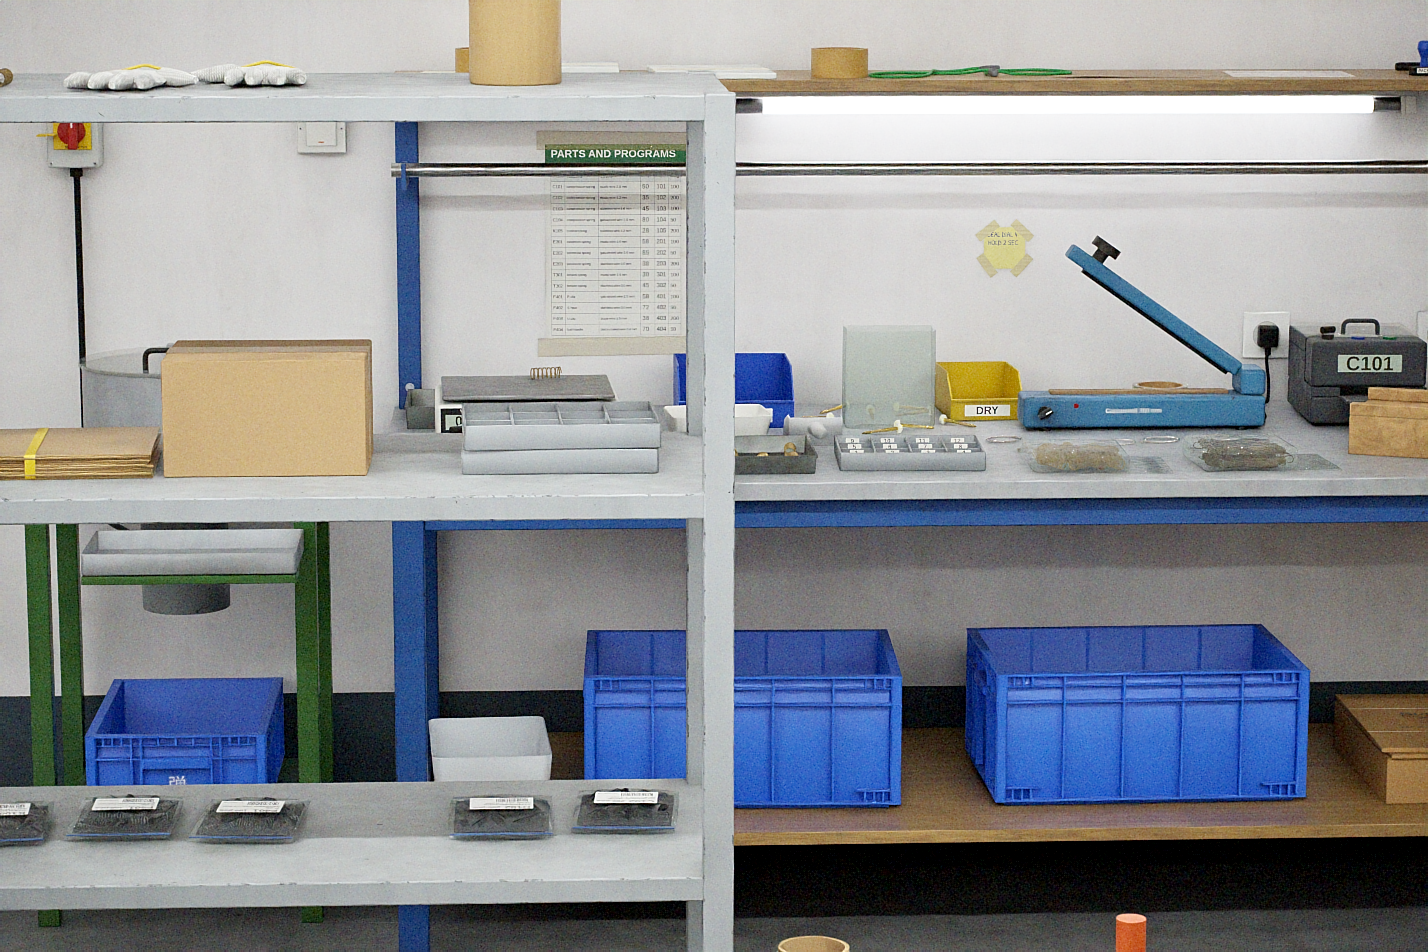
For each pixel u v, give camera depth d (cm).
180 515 389.4
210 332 606.5
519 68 399.2
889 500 539.5
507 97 383.0
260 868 403.6
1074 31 605.3
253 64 413.9
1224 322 616.1
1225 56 607.5
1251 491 538.8
